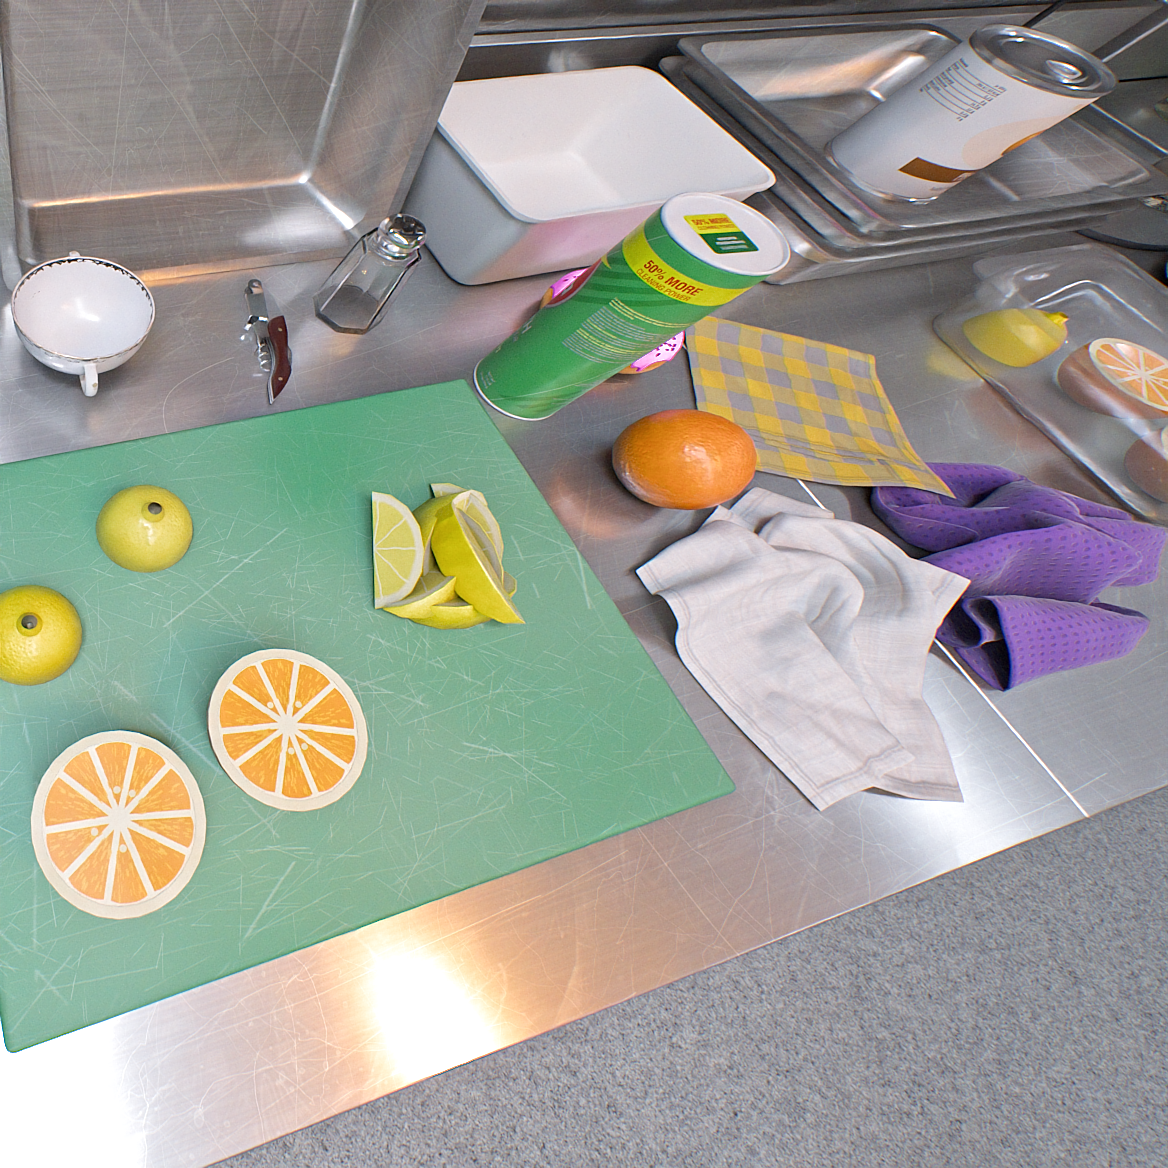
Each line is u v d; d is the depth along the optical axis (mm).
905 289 617
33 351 441
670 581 440
